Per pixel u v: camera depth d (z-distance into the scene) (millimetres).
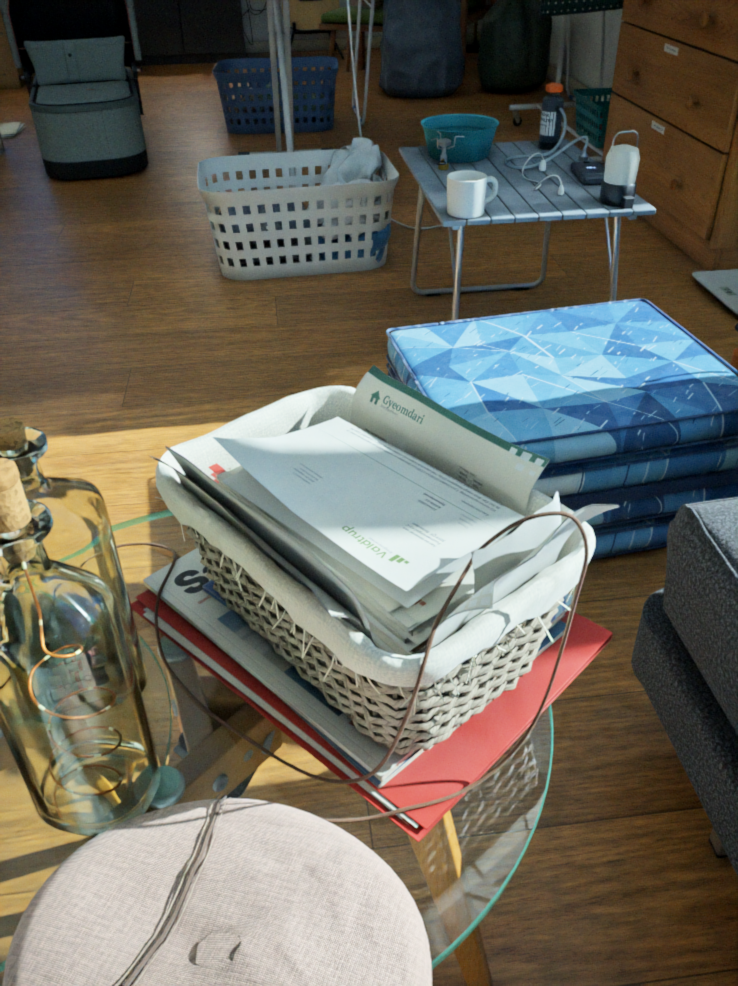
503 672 571
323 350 2135
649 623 997
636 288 2421
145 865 480
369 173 2599
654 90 2667
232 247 2453
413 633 521
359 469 618
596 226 2858
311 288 2463
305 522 581
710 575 853
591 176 1884
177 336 2216
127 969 430
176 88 4941
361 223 2473
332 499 581
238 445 609
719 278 2409
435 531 559
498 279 2494
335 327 2244
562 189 1823
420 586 527
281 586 526
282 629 601
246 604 631
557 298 2373
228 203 2359
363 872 462
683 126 2502
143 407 1917
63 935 447
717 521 890
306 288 2464
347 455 633
